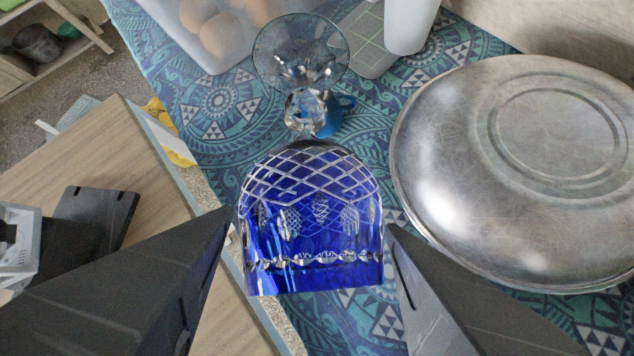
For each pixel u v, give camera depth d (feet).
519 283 0.760
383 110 1.170
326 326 0.894
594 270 0.673
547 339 0.175
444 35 1.271
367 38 1.327
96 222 1.120
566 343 0.175
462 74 0.891
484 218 0.712
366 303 0.899
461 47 1.228
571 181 0.666
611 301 0.794
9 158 5.371
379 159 1.090
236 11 1.607
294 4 1.540
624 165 0.664
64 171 1.297
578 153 0.693
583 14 0.911
